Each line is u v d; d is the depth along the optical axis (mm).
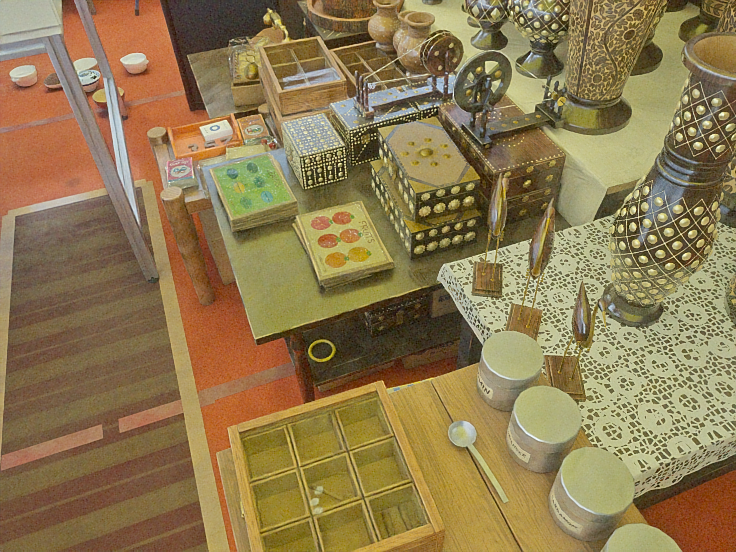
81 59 3204
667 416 1003
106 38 3490
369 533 732
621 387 1046
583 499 697
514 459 818
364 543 742
